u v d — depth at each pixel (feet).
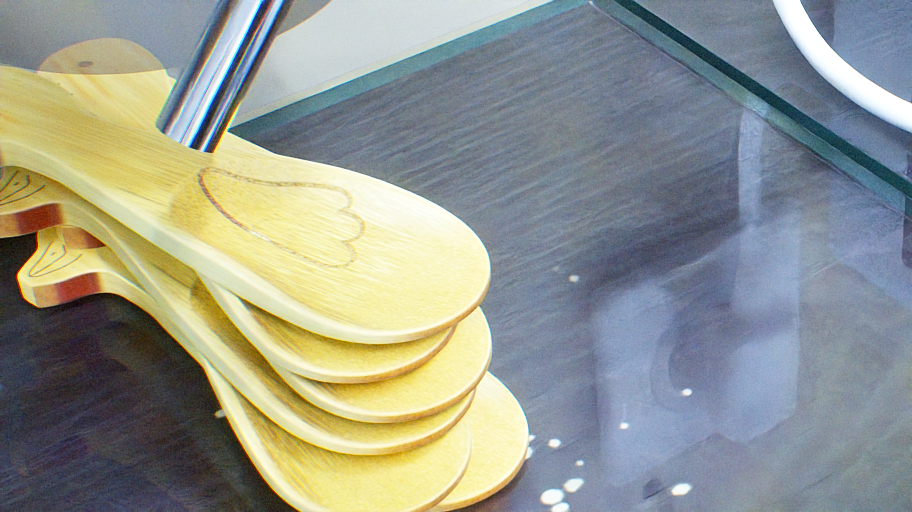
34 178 1.374
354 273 1.218
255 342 1.192
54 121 1.304
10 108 1.314
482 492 1.235
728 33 1.746
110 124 1.304
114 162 1.269
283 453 1.218
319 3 1.594
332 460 1.222
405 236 1.248
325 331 1.169
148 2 1.483
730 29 1.751
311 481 1.203
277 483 1.191
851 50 1.730
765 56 1.717
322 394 1.188
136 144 1.286
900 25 1.768
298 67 1.610
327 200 1.267
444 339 1.204
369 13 1.635
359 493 1.198
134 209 1.230
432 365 1.224
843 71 1.622
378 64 1.668
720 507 1.272
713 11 1.775
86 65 1.405
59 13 1.436
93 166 1.265
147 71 1.401
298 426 1.198
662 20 1.723
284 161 1.278
